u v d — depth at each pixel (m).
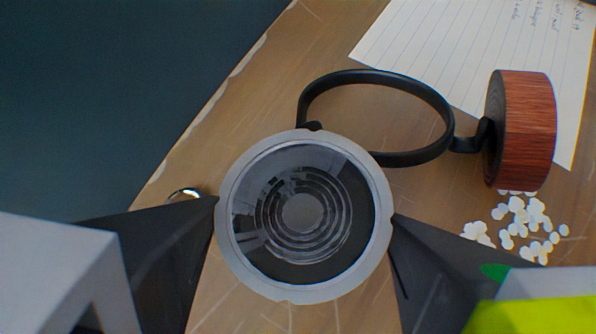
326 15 0.190
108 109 0.149
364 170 0.088
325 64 0.174
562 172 0.132
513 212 0.129
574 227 0.121
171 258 0.059
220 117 0.169
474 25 0.174
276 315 0.126
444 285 0.057
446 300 0.055
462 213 0.133
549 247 0.119
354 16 0.187
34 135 0.117
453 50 0.168
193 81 0.201
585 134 0.138
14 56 0.092
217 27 0.195
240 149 0.159
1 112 0.098
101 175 0.168
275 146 0.094
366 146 0.151
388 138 0.152
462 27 0.174
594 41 0.161
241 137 0.162
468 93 0.155
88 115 0.139
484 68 0.160
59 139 0.130
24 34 0.091
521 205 0.128
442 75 0.161
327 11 0.191
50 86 0.113
